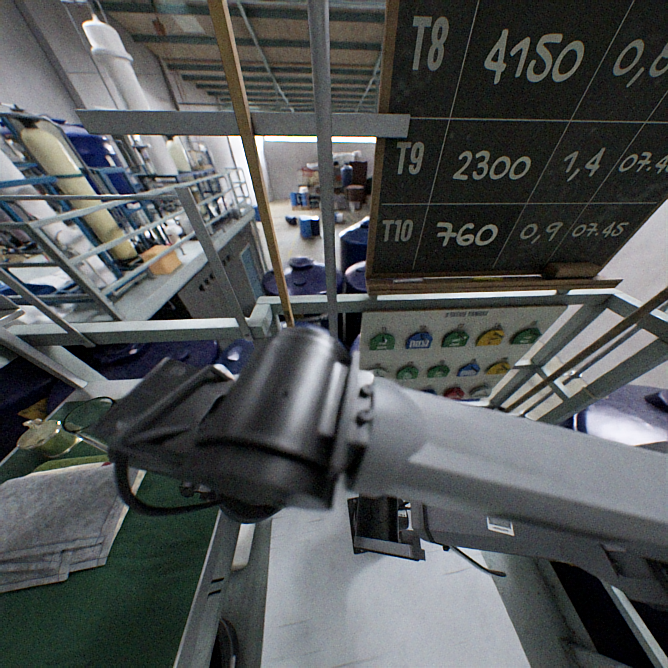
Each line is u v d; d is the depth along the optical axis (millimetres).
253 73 8421
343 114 305
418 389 888
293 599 317
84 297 1999
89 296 1995
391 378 816
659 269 3826
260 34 6393
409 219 420
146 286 2735
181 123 308
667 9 267
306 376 83
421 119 321
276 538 366
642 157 373
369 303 577
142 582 311
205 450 69
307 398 77
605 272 4583
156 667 260
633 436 793
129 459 115
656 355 530
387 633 296
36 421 427
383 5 4300
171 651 269
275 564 343
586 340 4934
